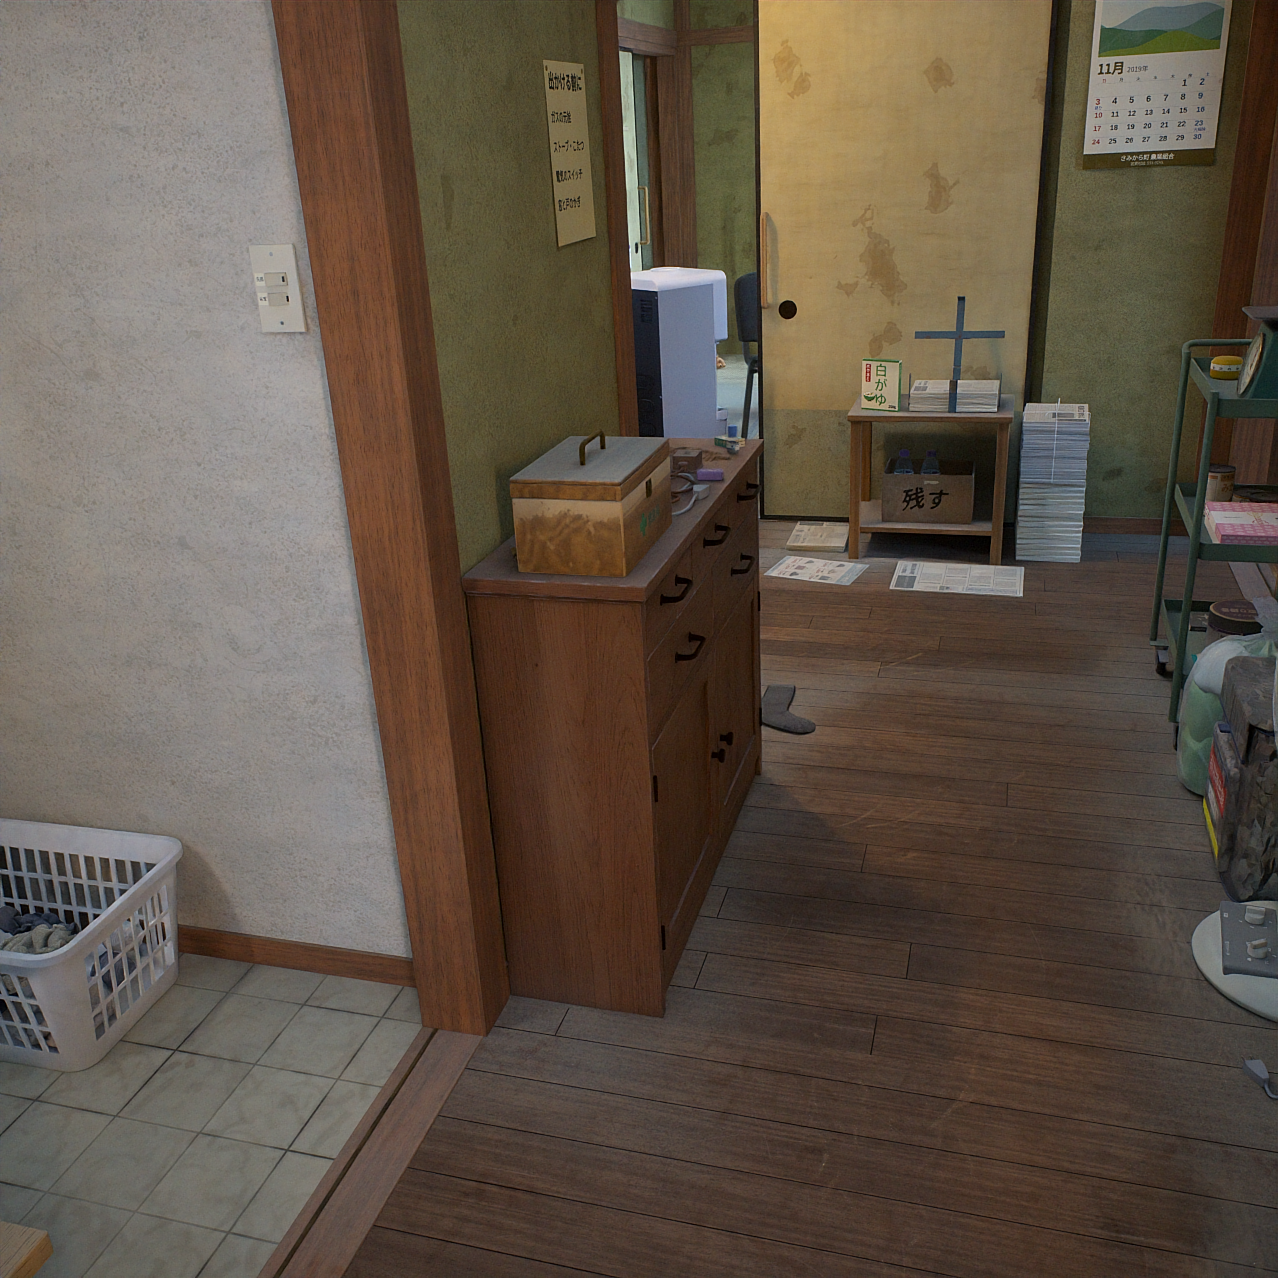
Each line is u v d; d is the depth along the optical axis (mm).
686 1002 2094
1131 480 4221
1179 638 2719
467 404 1838
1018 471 4212
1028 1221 1646
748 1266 1602
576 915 2026
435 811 1884
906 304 4217
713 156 7725
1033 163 3944
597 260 2369
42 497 1992
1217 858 2303
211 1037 2073
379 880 2104
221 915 2244
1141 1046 1942
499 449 1965
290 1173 1788
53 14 1671
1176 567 3951
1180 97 3753
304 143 1536
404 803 1895
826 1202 1691
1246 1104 1819
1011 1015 2023
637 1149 1796
